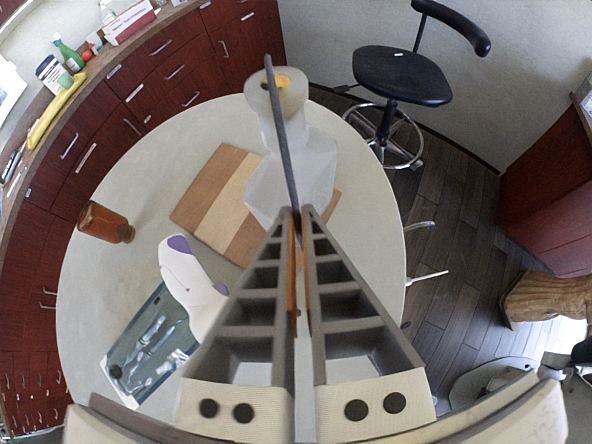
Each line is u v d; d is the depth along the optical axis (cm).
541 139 62.5
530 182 70.6
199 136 29.7
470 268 94.3
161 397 18.4
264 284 7.1
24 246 37.2
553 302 46.4
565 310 37.8
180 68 68.6
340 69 119.0
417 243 102.6
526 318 62.5
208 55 78.9
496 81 62.9
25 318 37.5
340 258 6.5
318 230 8.4
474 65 65.1
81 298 23.4
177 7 52.5
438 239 101.8
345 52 104.9
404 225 106.5
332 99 139.0
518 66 46.7
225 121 30.0
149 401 18.1
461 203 106.5
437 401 73.7
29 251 39.7
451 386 75.2
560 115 43.6
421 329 88.8
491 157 102.9
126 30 45.6
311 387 18.2
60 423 43.3
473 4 38.2
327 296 5.5
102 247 25.7
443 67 78.5
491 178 108.8
